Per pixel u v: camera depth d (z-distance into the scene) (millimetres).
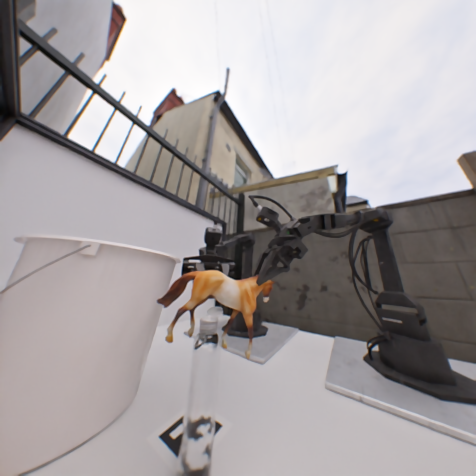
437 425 234
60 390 186
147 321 279
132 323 251
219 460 184
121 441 201
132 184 709
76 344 201
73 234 524
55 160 517
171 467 175
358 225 444
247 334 574
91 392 204
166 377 336
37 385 178
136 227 694
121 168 660
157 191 797
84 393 199
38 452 170
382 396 287
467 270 899
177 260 374
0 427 162
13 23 283
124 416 237
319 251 1395
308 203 1712
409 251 1062
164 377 336
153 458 183
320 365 412
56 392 184
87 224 558
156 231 769
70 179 540
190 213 972
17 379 174
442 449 207
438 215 1038
